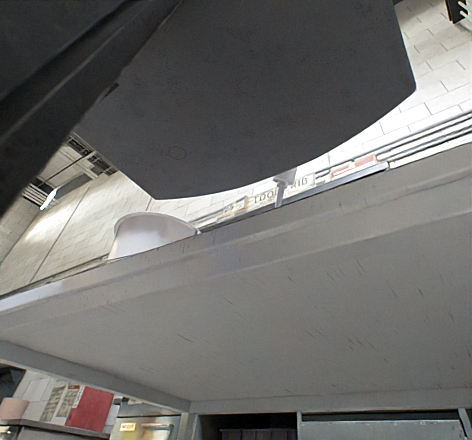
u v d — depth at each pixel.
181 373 0.863
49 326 0.543
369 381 0.795
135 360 0.799
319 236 0.327
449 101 2.592
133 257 0.476
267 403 0.999
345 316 0.516
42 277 5.102
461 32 3.084
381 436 0.979
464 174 0.280
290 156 0.475
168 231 0.816
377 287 0.439
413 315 0.497
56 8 0.128
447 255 0.372
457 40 3.036
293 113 0.421
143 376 0.920
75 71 0.125
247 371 0.802
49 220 7.003
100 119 0.449
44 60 0.115
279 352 0.673
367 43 0.350
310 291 0.460
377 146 2.646
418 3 3.925
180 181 0.529
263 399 1.013
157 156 0.492
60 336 0.698
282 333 0.590
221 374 0.841
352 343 0.605
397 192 0.302
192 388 0.993
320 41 0.352
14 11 0.111
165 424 1.382
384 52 0.356
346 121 0.424
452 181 0.287
